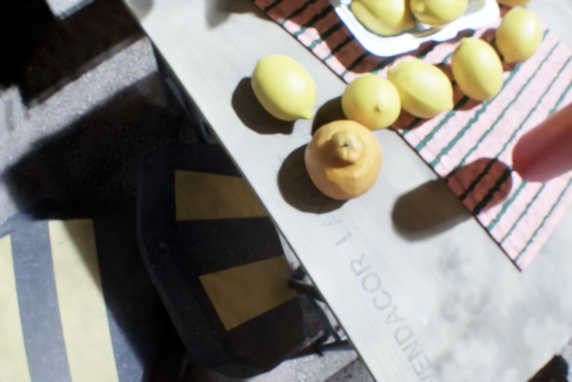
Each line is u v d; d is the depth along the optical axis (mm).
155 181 838
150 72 1320
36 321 925
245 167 442
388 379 410
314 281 426
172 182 826
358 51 453
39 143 1300
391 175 437
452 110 441
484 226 425
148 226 793
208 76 457
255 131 447
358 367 1146
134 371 905
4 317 927
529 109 439
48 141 1300
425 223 429
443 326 415
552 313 411
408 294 420
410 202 433
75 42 1346
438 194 433
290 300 1034
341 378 1151
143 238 796
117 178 1276
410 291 421
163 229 772
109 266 937
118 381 903
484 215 424
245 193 1070
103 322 920
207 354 786
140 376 903
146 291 927
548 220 421
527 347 407
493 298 416
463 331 413
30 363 912
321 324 1203
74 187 1277
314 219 433
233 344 767
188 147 931
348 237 430
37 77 1333
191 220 823
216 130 449
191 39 464
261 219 1087
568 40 456
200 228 837
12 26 1369
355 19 457
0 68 1346
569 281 415
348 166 372
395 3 402
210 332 767
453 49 451
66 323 922
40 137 1303
